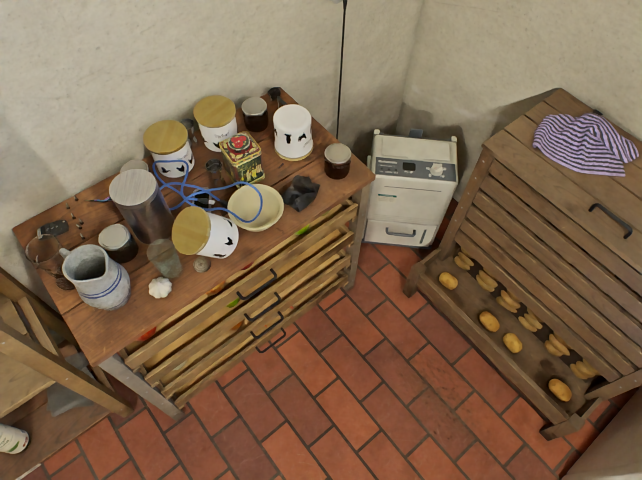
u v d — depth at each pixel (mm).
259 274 1394
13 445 1530
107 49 1145
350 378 1901
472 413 1844
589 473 1526
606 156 1376
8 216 1288
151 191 1136
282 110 1372
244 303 1571
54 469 1710
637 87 1376
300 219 1328
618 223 1275
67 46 1079
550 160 1381
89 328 1153
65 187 1344
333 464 1741
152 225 1204
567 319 1572
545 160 1384
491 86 1794
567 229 1355
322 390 1875
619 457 1443
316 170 1418
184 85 1368
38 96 1115
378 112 2197
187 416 1813
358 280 2123
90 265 1140
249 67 1484
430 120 2181
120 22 1120
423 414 1838
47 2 991
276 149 1442
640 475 1257
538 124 1456
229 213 1250
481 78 1811
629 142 1383
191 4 1207
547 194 1321
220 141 1401
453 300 1911
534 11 1496
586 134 1372
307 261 1599
